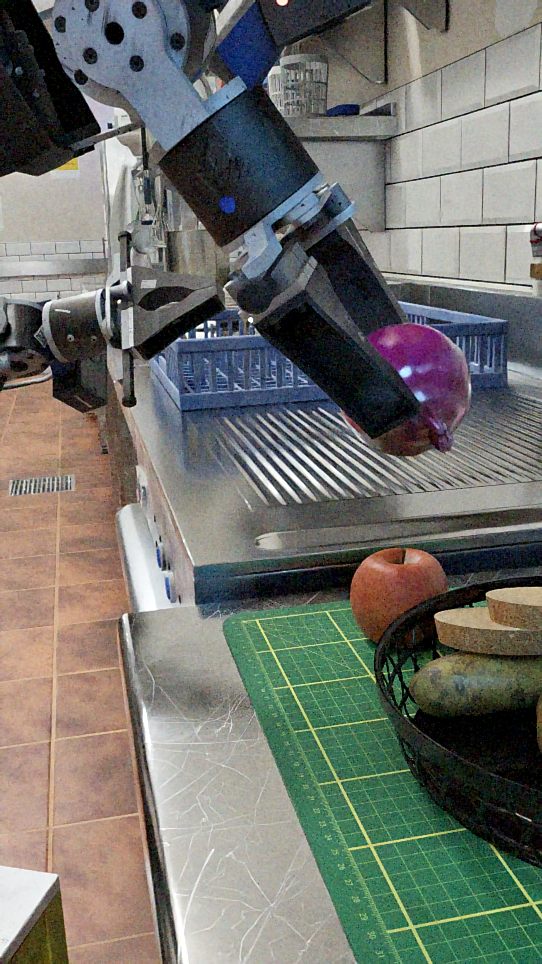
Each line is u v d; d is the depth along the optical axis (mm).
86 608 2861
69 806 1862
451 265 1864
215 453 1030
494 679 478
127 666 583
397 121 2085
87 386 873
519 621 478
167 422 1217
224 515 804
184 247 3413
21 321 819
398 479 889
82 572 3173
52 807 1863
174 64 360
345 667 560
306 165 392
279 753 470
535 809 353
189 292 802
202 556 703
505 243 1635
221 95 372
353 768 455
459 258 1829
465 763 372
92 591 2998
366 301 464
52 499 4084
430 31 1880
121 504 2874
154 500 1013
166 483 915
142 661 584
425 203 1967
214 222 397
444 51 1822
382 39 2115
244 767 463
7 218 7598
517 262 1590
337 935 351
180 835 413
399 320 458
